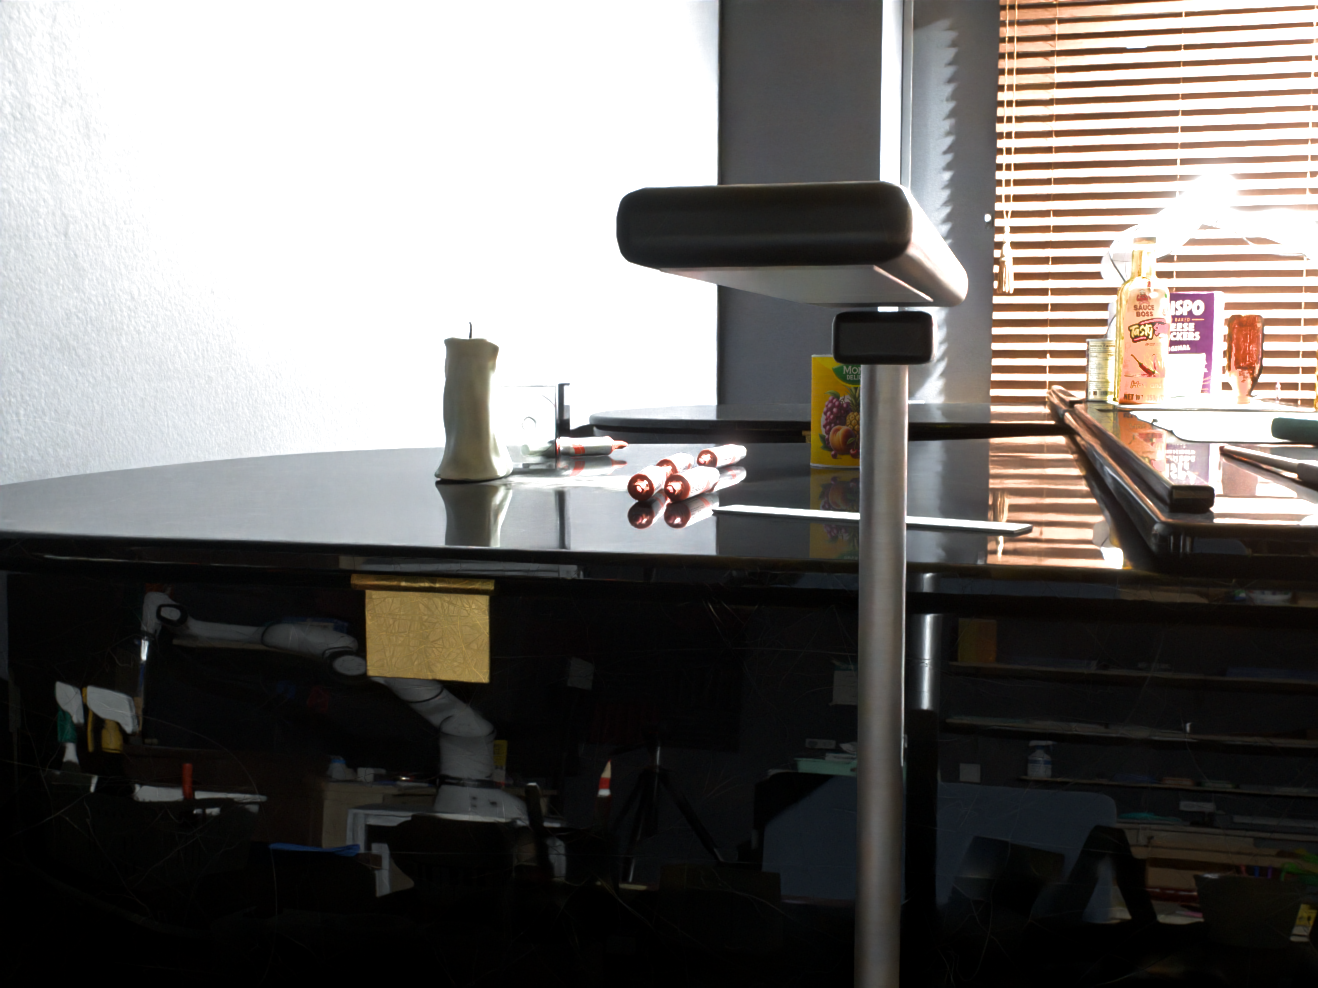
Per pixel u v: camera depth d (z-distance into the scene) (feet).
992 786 2.289
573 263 8.658
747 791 2.387
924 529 2.717
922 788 2.316
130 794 2.669
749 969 2.414
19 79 3.867
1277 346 13.494
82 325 4.151
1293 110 13.312
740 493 3.445
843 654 2.328
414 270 6.402
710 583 2.344
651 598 2.402
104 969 2.718
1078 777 2.256
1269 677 2.174
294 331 5.360
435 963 2.554
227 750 2.615
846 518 2.842
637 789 2.433
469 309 7.049
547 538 2.571
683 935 2.437
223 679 2.604
